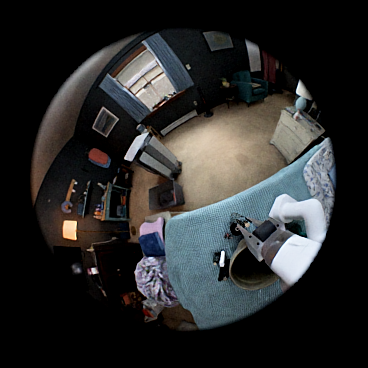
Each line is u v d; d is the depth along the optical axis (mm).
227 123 1394
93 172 1586
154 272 450
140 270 419
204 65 786
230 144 1230
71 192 887
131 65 543
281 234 61
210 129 1557
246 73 681
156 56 477
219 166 1216
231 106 1495
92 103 796
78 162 1190
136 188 2147
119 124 1595
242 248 192
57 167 618
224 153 1239
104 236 1232
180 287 330
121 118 1485
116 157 2480
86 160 1431
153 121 1882
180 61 653
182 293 297
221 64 718
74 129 927
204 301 206
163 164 1114
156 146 948
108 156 2092
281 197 263
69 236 397
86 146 1461
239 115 1303
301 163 228
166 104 1553
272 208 297
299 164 238
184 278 359
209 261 362
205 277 314
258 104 1107
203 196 1189
